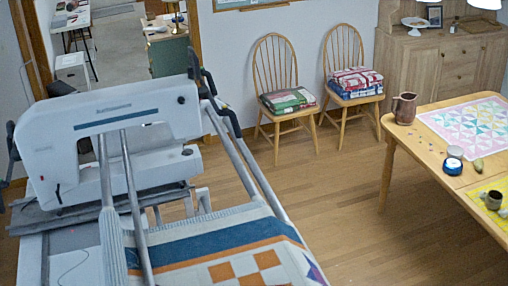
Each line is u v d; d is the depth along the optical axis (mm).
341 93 3460
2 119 3115
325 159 3586
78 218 1904
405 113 2496
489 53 3760
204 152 3753
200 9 3207
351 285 2526
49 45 4421
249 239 1565
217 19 3290
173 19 3890
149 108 1805
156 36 3615
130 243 1546
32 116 1654
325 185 3315
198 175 3493
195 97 1848
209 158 3677
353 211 3060
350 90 3418
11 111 3110
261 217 1658
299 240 1661
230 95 3668
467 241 2727
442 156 2282
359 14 3652
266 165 3560
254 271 1440
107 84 4978
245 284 1396
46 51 4113
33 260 1747
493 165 2185
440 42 3501
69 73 4353
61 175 1827
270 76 3547
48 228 1863
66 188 1868
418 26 3453
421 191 3185
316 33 3620
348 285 2528
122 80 5041
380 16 3650
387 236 2836
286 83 3619
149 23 3921
